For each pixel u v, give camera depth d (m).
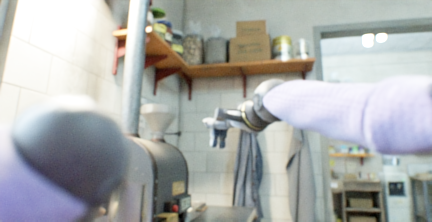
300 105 0.341
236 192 1.749
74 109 0.150
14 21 0.822
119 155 0.157
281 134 1.926
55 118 0.142
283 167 1.876
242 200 1.711
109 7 1.303
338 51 4.949
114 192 0.171
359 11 1.981
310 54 1.999
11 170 0.120
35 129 0.138
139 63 0.983
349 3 2.011
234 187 1.791
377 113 0.239
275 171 1.882
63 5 1.018
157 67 1.744
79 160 0.138
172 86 2.036
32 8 0.884
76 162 0.137
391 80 0.248
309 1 2.088
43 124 0.139
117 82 1.352
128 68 0.968
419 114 0.206
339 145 4.738
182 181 1.019
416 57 4.741
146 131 1.624
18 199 0.114
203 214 1.282
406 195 4.022
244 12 2.197
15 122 0.156
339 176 4.633
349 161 4.646
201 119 2.088
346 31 1.992
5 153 0.125
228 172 1.956
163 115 1.070
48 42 0.947
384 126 0.234
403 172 4.415
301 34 2.047
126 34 1.286
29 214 0.116
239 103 2.024
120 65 1.382
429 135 0.203
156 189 0.807
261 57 1.836
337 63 5.045
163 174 0.864
